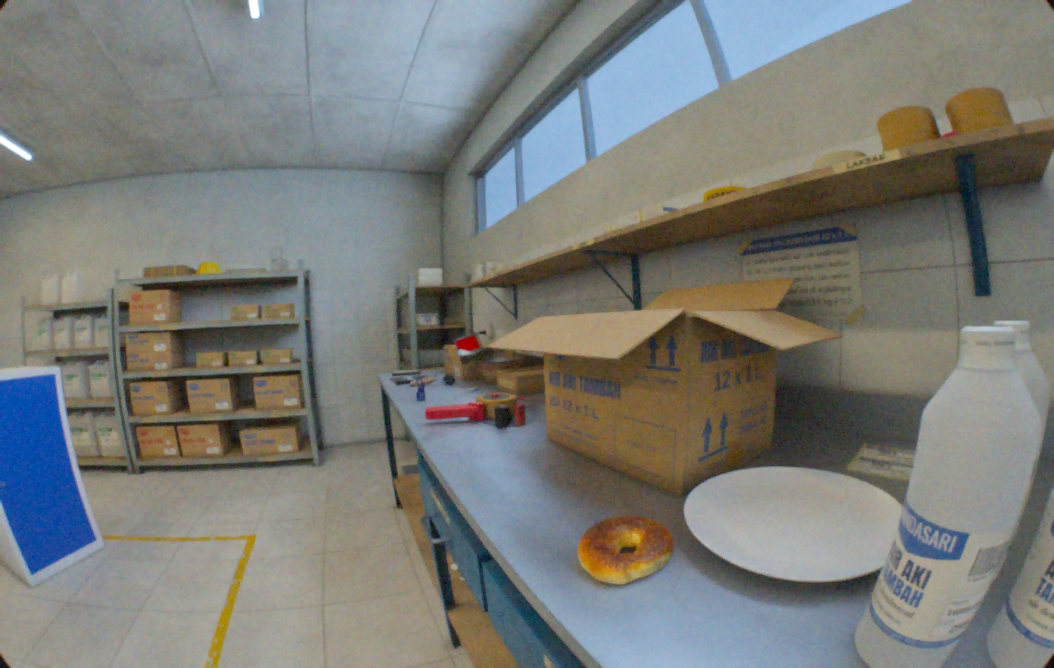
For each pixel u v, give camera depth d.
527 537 0.385
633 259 1.197
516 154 2.109
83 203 1.828
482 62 1.763
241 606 0.912
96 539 0.901
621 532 0.345
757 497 0.402
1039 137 0.141
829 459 0.481
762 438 0.562
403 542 1.564
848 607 0.182
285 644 0.787
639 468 0.528
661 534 0.328
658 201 1.076
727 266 0.880
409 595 1.166
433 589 1.216
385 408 1.956
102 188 1.919
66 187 1.700
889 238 0.507
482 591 0.438
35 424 0.734
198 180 2.400
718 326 0.483
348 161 2.895
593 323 0.553
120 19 0.657
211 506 1.634
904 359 0.497
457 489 0.523
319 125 2.210
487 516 0.439
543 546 0.365
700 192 0.929
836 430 0.606
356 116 2.188
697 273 0.972
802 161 0.649
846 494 0.345
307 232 2.904
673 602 0.250
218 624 0.779
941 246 0.414
